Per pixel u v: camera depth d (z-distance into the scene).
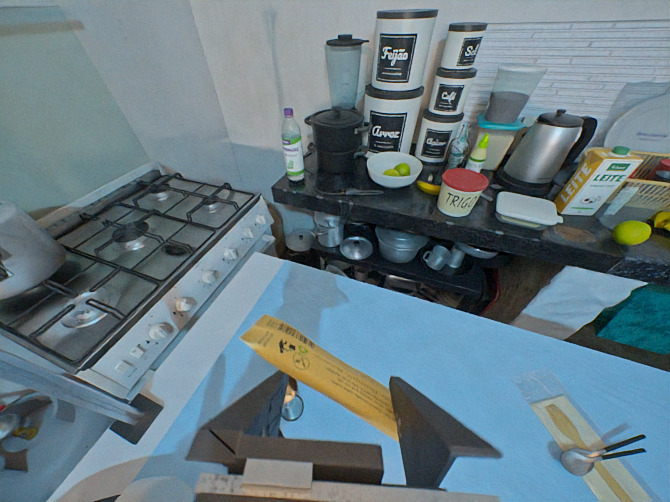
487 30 0.883
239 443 0.090
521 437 0.420
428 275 1.137
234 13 1.136
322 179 1.001
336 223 1.181
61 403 0.867
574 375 0.485
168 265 0.736
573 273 0.776
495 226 0.772
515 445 0.413
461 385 0.477
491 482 0.383
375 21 0.978
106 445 0.428
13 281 0.608
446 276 1.098
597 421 0.433
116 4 0.930
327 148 0.954
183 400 0.472
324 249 1.273
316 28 1.061
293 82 1.240
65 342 0.576
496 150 0.956
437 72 0.890
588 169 0.719
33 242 0.628
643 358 1.351
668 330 1.299
